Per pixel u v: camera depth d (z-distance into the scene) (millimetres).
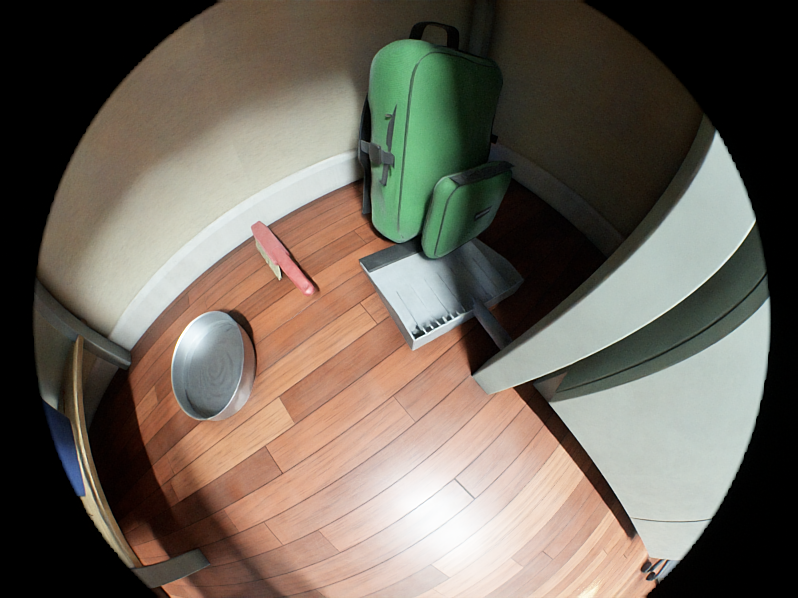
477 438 319
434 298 415
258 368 352
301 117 335
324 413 329
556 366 179
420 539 245
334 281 429
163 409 291
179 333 368
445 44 287
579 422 204
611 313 106
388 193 331
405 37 241
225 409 278
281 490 268
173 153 191
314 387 345
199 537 177
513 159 578
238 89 187
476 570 209
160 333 363
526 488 277
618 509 217
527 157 542
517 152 556
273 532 229
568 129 363
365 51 251
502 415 334
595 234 504
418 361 370
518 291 434
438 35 252
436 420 331
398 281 427
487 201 342
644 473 115
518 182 627
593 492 254
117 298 244
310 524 247
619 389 136
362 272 439
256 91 217
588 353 139
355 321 395
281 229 491
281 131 335
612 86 144
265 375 348
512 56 279
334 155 478
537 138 464
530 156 531
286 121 322
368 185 407
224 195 359
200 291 415
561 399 220
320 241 472
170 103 99
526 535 235
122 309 271
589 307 121
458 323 383
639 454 123
